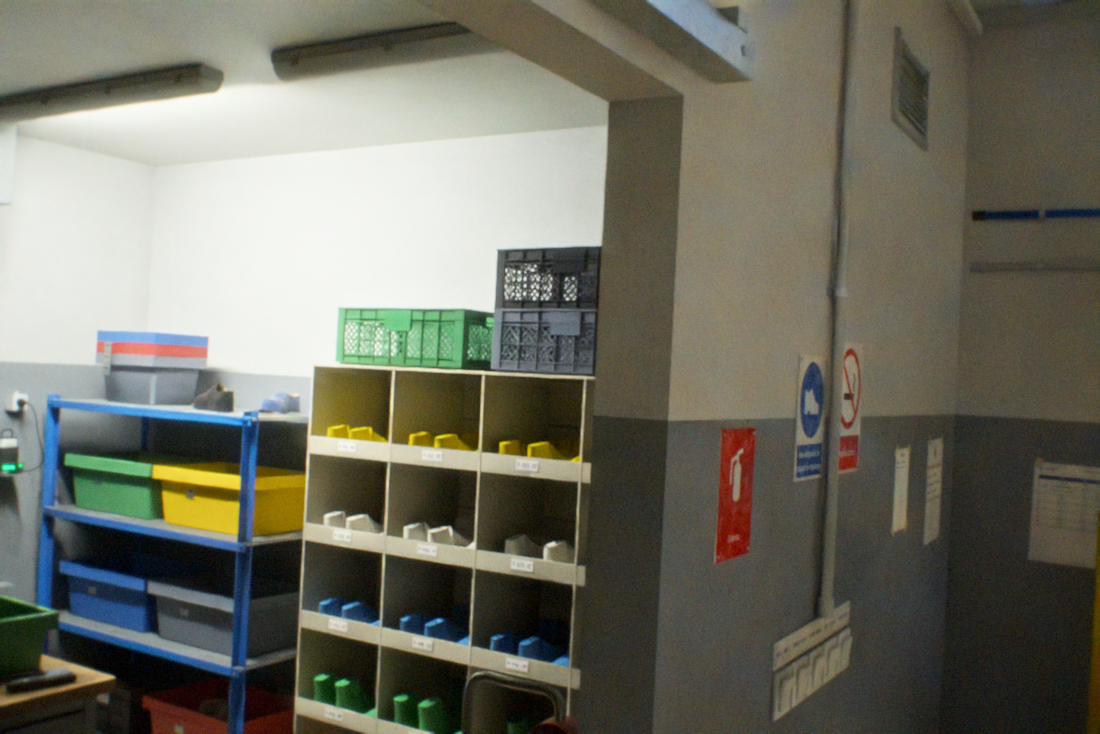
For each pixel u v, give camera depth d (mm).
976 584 3284
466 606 4126
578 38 1278
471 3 1175
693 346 1566
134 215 5256
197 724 4297
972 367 3313
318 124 4242
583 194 4062
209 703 4630
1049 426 3192
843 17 2155
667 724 1539
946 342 3175
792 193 1921
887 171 2500
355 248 4647
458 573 4242
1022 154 3258
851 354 2279
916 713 3022
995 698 3242
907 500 2808
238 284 5017
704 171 1577
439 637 3807
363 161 4641
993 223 3296
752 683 1839
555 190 4128
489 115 3957
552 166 4139
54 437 4802
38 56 3440
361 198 4639
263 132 4437
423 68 3381
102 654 5188
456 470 4232
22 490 4798
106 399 4820
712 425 1639
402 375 3921
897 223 2601
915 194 2756
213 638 4308
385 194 4570
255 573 4893
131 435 5290
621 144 1554
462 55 2941
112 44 3272
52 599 4945
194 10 2917
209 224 5137
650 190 1527
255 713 4649
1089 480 3130
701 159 1566
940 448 3155
